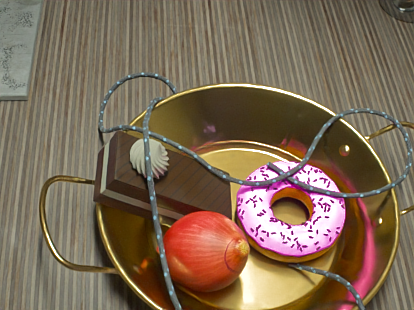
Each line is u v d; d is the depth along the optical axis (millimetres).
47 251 580
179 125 645
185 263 520
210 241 517
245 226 582
